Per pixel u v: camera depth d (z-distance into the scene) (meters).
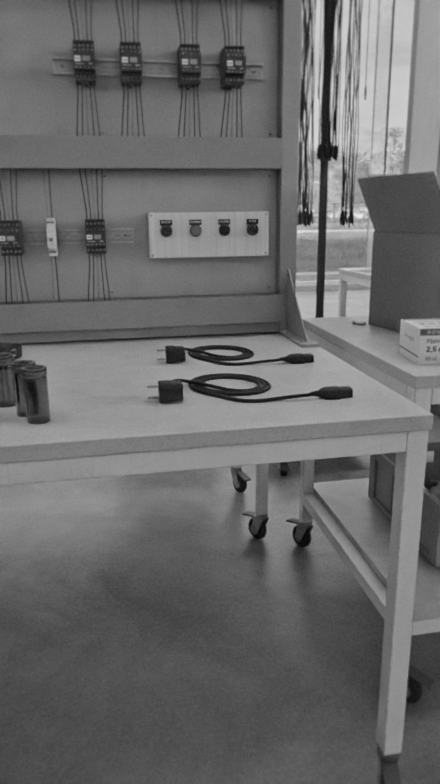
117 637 1.610
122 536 2.116
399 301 1.591
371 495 1.843
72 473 0.877
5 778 1.210
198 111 1.431
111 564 1.947
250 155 1.464
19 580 1.867
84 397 1.066
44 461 0.865
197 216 1.485
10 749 1.276
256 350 1.418
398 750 1.134
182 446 0.893
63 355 1.389
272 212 1.563
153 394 1.080
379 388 1.101
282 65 1.449
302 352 1.392
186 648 1.567
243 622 1.664
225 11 1.422
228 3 1.419
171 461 0.900
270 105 1.494
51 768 1.231
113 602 1.756
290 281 1.561
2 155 1.366
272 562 1.948
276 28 1.452
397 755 1.136
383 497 1.780
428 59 2.425
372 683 1.443
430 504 1.498
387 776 1.113
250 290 1.606
